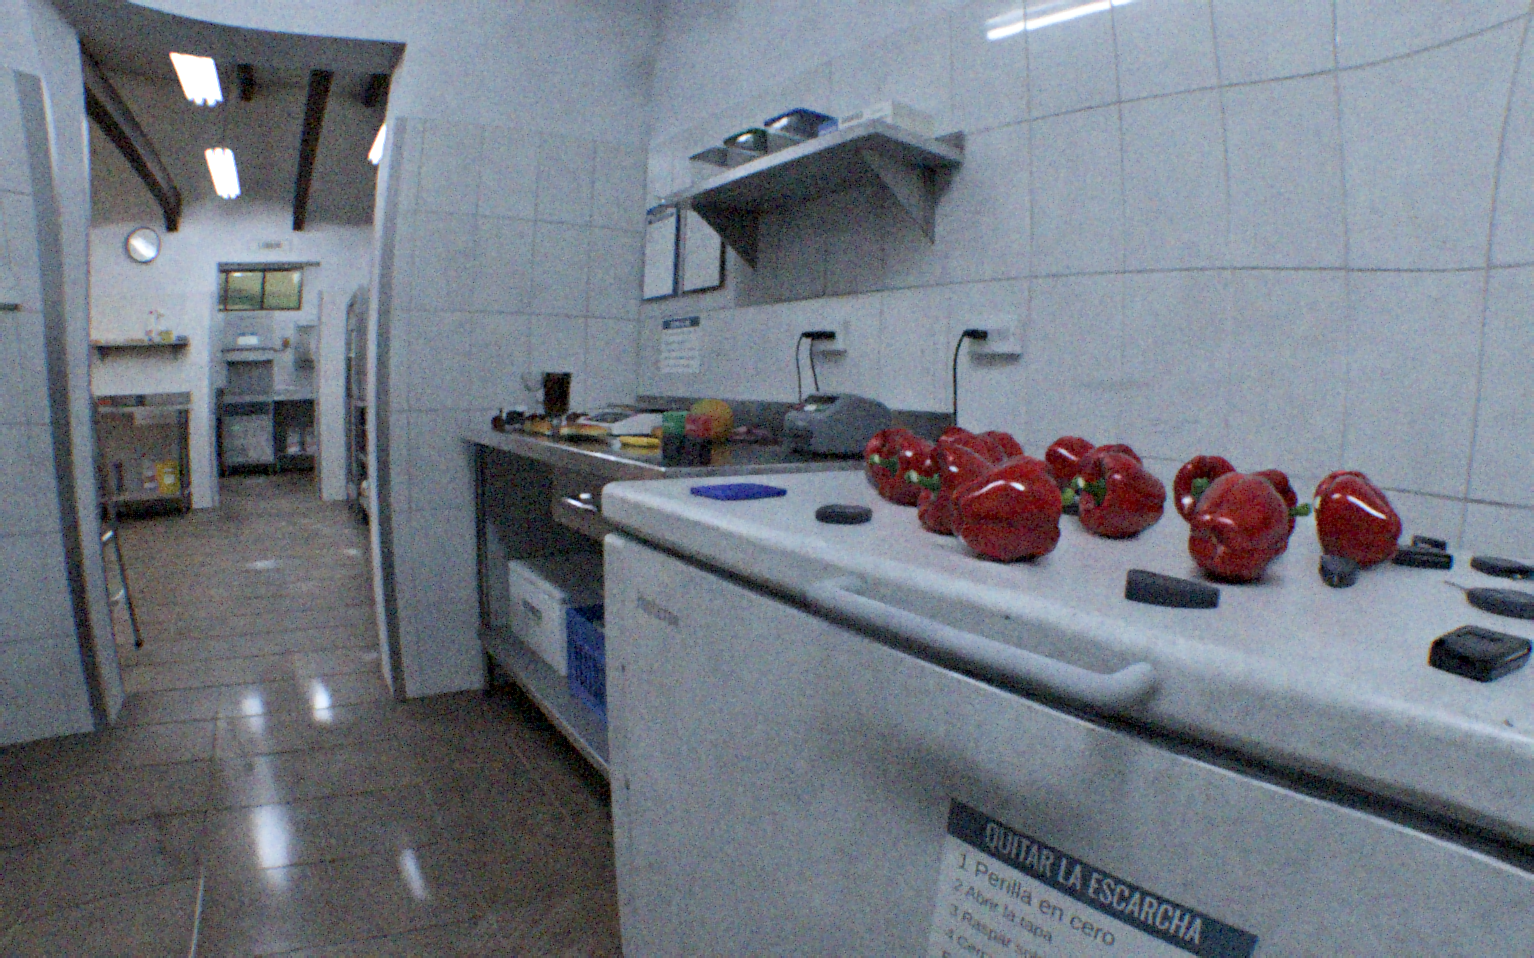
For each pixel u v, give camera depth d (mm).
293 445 7885
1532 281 679
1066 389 1306
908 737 586
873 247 1677
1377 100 791
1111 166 1181
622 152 2483
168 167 4769
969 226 1452
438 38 2029
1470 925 260
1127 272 1186
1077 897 455
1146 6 1062
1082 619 459
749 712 769
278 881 1242
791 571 692
